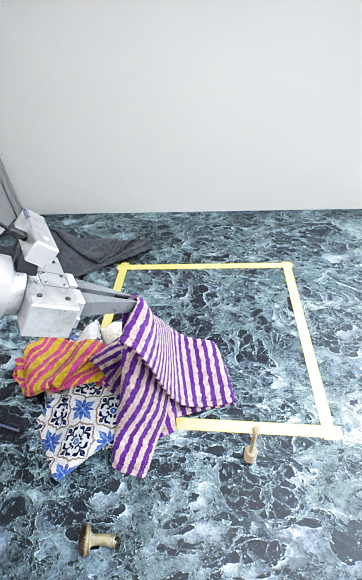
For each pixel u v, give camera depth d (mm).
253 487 508
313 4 767
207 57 849
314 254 938
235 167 1042
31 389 610
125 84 903
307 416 587
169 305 816
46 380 610
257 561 442
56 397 625
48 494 516
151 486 517
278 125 950
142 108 941
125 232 1081
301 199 1103
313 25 793
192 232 1059
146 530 475
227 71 868
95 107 947
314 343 706
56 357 673
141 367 514
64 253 932
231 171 1052
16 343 751
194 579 432
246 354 694
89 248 981
